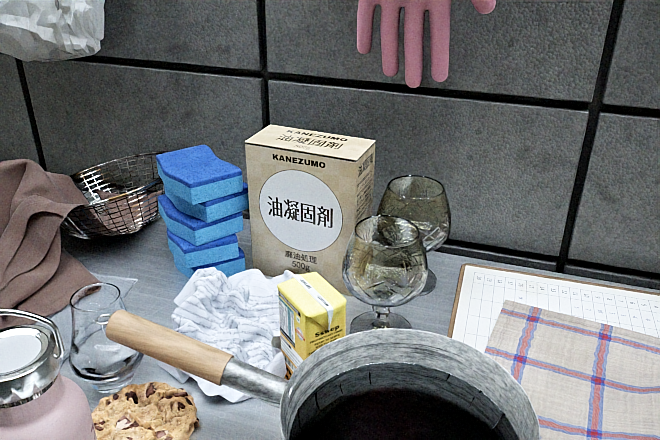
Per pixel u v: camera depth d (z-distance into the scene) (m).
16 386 0.347
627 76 0.646
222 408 0.545
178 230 0.702
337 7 0.714
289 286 0.533
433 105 0.729
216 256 0.705
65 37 0.756
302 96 0.779
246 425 0.527
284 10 0.736
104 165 0.883
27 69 0.906
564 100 0.689
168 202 0.728
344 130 0.781
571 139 0.694
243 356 0.588
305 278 0.542
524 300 0.684
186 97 0.837
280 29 0.749
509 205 0.754
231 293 0.653
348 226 0.655
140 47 0.825
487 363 0.491
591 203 0.719
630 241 0.724
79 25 0.753
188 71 0.822
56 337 0.361
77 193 0.850
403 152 0.768
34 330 0.381
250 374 0.469
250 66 0.784
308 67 0.759
